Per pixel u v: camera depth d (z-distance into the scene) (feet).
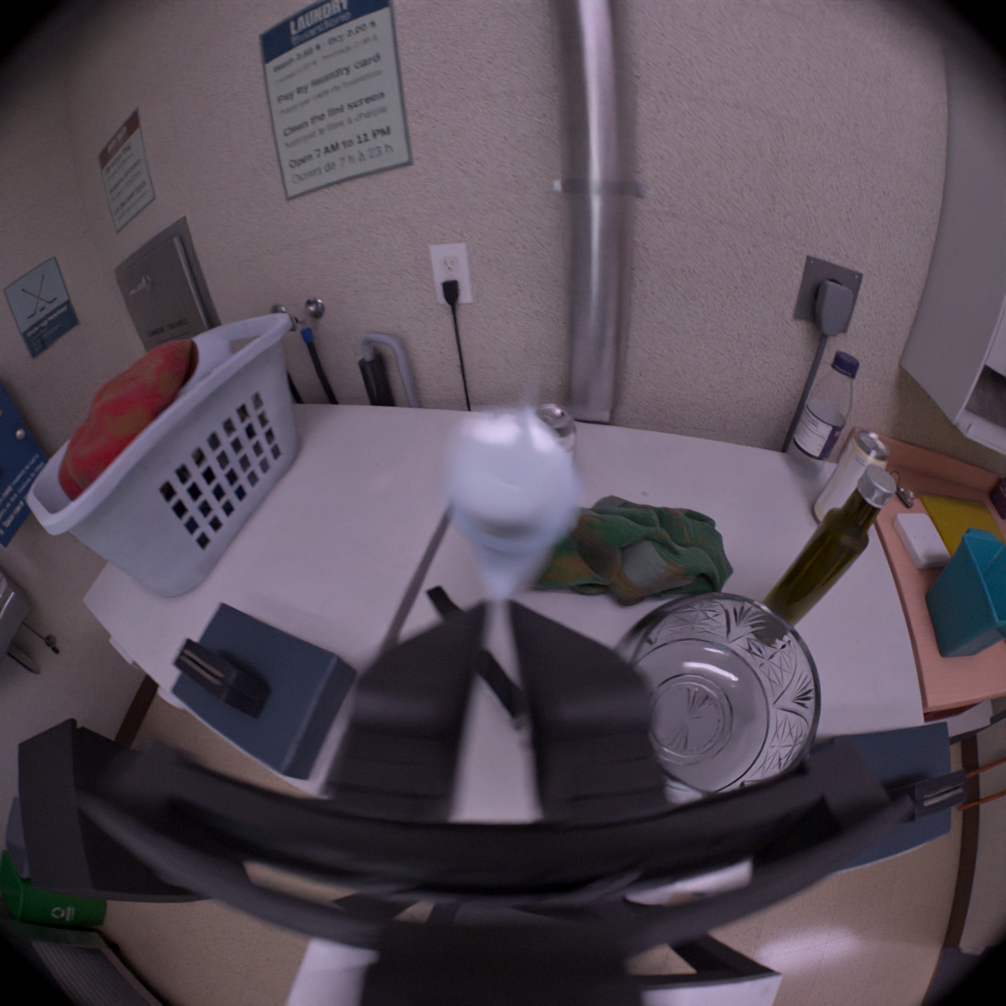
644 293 1.831
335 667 1.129
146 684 3.596
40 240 1.333
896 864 1.346
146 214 1.847
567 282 1.687
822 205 1.114
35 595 2.064
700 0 0.537
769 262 1.459
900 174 0.740
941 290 0.933
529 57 1.024
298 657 1.133
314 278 2.212
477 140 1.422
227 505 1.738
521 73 1.101
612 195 1.264
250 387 1.626
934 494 1.585
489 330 2.251
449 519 1.874
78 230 1.768
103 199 1.653
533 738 0.299
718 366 1.984
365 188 1.704
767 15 0.458
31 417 1.942
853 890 1.412
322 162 1.581
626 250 1.468
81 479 1.023
